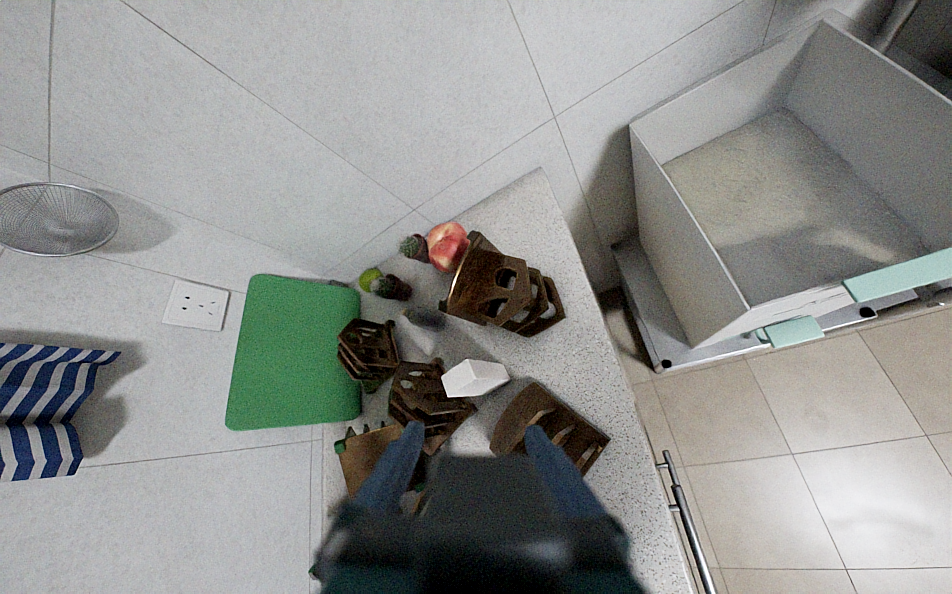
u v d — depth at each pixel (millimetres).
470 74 324
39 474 241
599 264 889
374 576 58
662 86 368
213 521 363
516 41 297
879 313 461
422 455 431
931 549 510
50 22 201
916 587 506
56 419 261
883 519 567
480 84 337
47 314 296
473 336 456
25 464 233
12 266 281
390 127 370
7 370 242
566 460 136
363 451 404
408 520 78
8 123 256
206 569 336
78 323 317
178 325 407
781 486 692
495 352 425
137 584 281
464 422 423
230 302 490
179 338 407
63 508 258
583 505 100
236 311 494
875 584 543
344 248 600
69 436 257
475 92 345
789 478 687
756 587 659
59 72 233
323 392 531
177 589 306
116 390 328
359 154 399
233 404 432
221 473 392
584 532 75
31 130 269
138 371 354
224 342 460
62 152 298
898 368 619
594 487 302
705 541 749
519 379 392
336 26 258
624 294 1085
